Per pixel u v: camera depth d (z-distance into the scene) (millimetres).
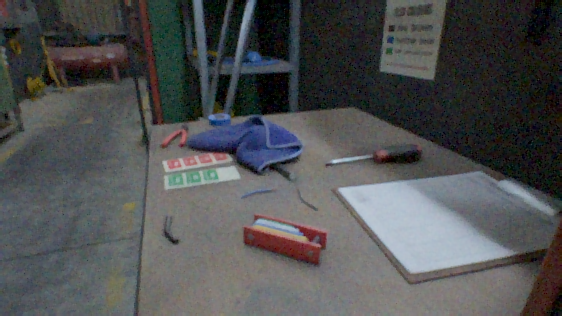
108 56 6129
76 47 5998
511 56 586
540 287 250
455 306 336
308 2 1338
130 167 2787
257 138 670
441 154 717
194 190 564
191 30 2001
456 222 468
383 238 432
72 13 6383
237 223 472
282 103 1814
